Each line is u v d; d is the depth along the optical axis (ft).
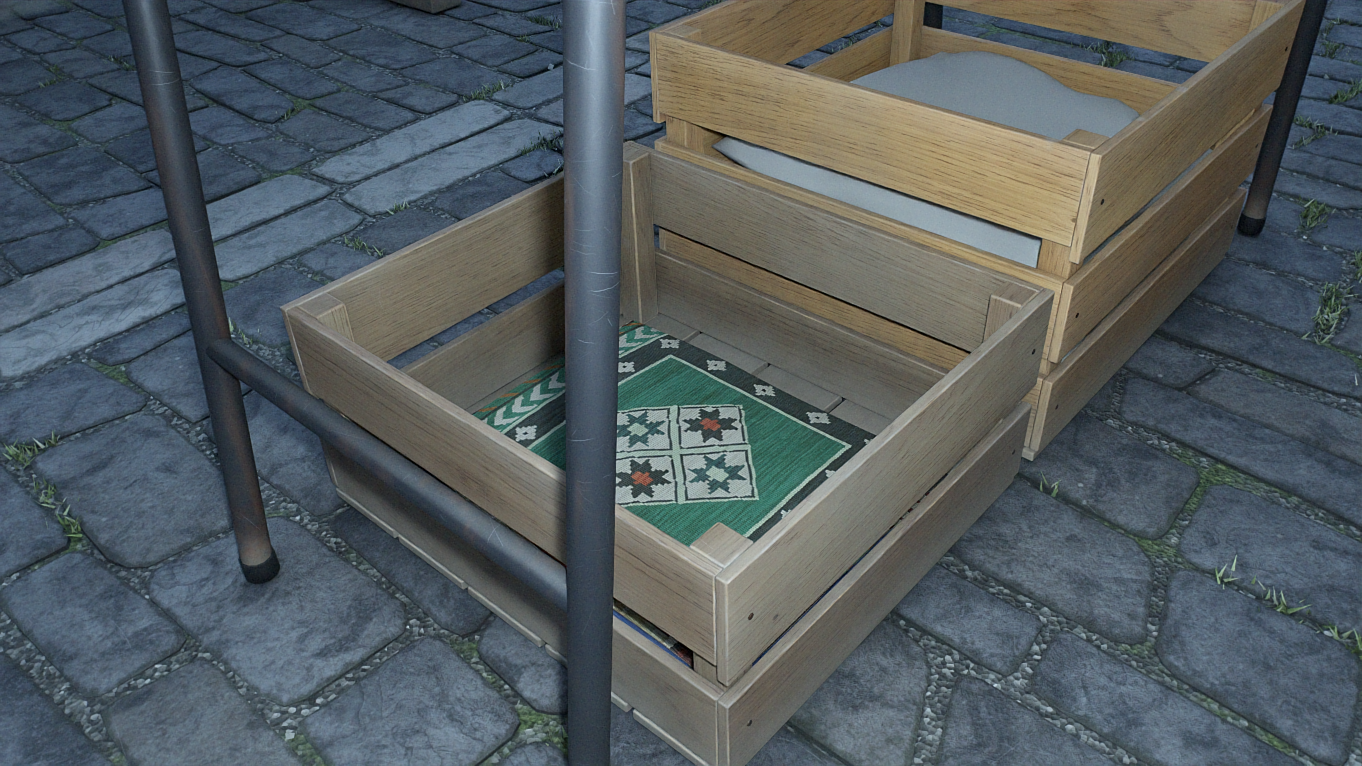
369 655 2.740
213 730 2.562
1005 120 3.612
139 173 5.091
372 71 6.024
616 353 1.604
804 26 4.025
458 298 3.237
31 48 6.510
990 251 3.224
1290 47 3.626
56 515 3.201
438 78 5.911
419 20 6.716
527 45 6.276
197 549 3.058
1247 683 2.577
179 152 2.301
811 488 2.991
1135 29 3.926
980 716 2.531
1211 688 2.570
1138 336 3.570
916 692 2.593
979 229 3.268
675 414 3.258
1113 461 3.230
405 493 2.128
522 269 3.395
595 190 1.444
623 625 2.396
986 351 2.559
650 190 3.574
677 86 3.481
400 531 2.989
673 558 2.076
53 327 3.998
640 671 2.400
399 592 2.919
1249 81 3.398
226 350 2.506
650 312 3.831
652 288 3.786
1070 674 2.616
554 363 3.534
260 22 6.791
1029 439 3.197
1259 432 3.320
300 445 3.402
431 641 2.755
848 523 2.319
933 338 3.261
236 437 2.684
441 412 2.459
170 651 2.765
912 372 3.186
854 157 3.139
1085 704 2.548
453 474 2.574
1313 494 3.096
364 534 3.078
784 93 3.201
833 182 3.514
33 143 5.364
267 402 3.590
